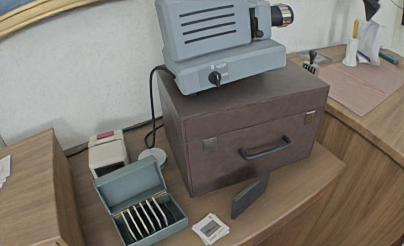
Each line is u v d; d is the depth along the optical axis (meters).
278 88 0.419
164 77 0.468
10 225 0.256
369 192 0.525
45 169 0.362
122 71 0.592
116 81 0.598
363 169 0.532
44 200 0.306
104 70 0.563
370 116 0.515
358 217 0.578
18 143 0.423
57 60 0.478
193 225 0.420
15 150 0.403
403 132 0.456
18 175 0.345
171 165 0.551
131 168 0.406
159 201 0.447
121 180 0.417
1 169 0.349
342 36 1.016
